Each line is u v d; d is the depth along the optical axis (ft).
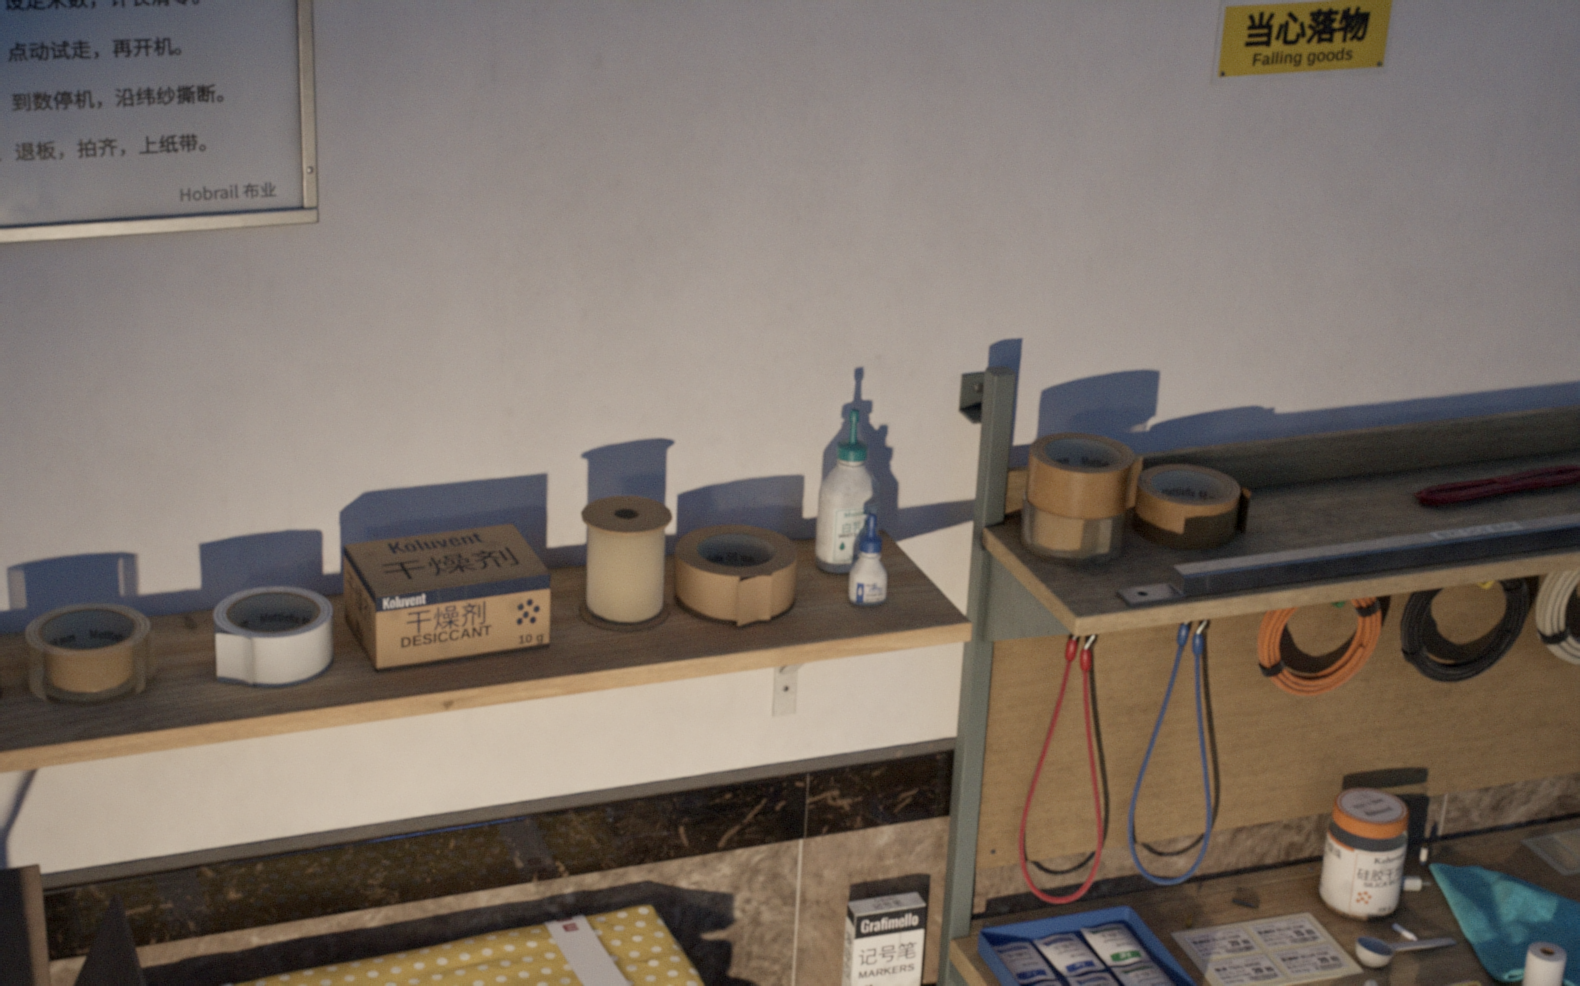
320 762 8.741
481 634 8.150
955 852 9.567
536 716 8.965
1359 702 10.020
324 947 8.936
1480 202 9.542
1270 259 9.317
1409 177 9.393
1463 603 10.015
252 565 8.391
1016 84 8.703
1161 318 9.249
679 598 8.539
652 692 9.092
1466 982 9.472
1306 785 10.083
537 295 8.385
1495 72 9.352
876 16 8.435
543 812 9.011
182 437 8.150
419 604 8.029
